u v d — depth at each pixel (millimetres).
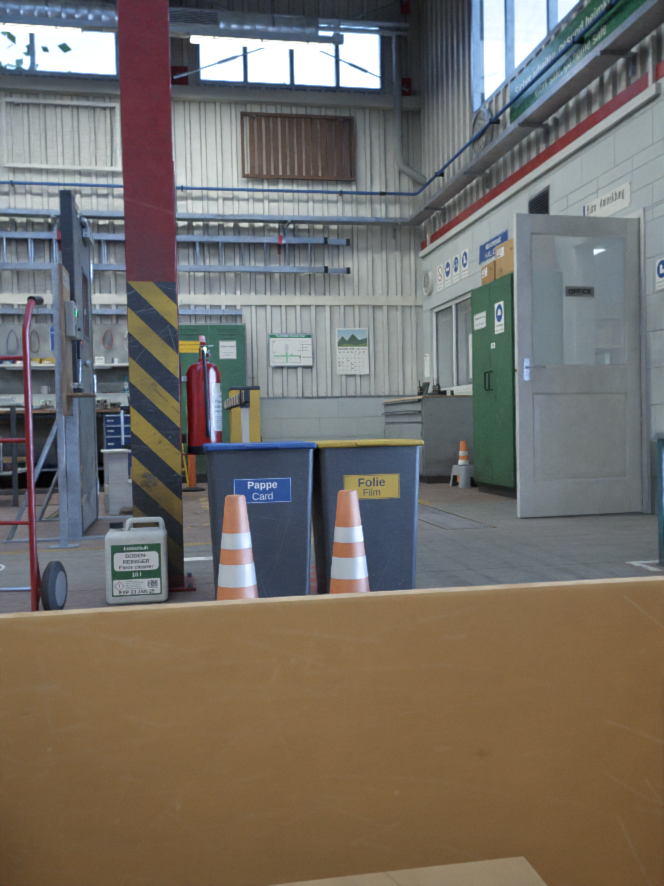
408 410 9670
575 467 5836
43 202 10235
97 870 299
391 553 3131
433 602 318
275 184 10746
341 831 314
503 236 8336
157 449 3462
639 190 5925
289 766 310
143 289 3439
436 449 9182
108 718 298
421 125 10955
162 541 3245
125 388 10317
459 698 320
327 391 10894
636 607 332
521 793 326
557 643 327
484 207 8716
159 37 3429
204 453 3521
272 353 10745
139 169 3426
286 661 309
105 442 9739
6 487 10084
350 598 312
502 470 7323
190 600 3270
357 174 10927
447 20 9941
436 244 10314
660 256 5690
